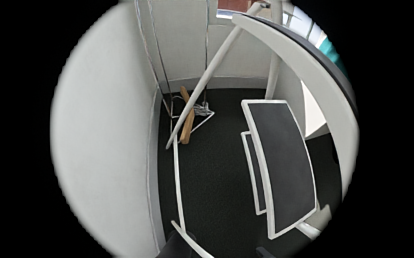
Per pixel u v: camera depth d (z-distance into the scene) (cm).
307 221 42.5
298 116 62.6
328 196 47.8
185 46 60.1
